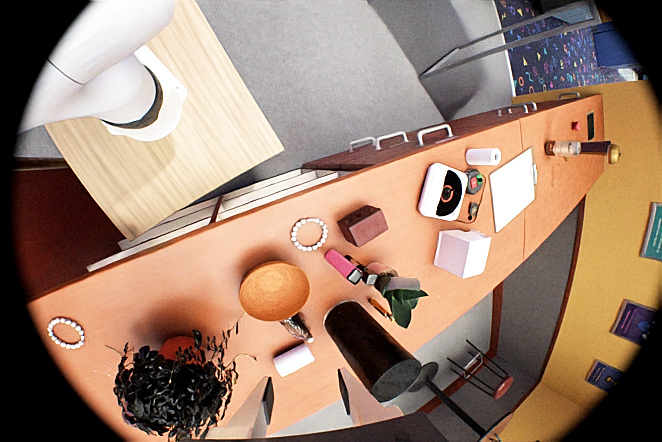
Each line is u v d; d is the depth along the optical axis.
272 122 1.032
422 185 0.536
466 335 2.825
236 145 0.514
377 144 0.817
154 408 0.223
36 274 0.310
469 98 1.557
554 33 0.647
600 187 1.426
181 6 0.393
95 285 0.288
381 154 0.668
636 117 1.042
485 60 1.578
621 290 1.436
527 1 1.771
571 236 1.763
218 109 0.481
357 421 0.099
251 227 0.388
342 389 0.133
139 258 0.316
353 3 1.069
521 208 0.771
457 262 0.540
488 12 1.524
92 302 0.288
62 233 0.432
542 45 1.974
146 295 0.328
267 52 0.956
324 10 1.017
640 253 1.252
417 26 1.263
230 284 0.388
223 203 0.771
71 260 0.432
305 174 0.880
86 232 0.531
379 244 0.513
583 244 1.679
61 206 0.457
